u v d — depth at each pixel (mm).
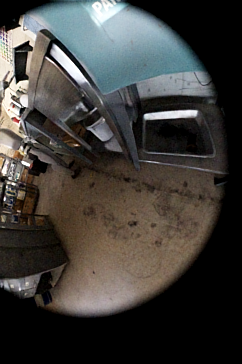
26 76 578
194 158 162
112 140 625
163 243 205
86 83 187
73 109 1055
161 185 381
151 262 180
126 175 610
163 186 368
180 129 242
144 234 320
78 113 1105
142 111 479
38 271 264
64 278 400
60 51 106
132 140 267
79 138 667
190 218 151
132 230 387
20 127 1044
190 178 235
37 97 283
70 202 941
